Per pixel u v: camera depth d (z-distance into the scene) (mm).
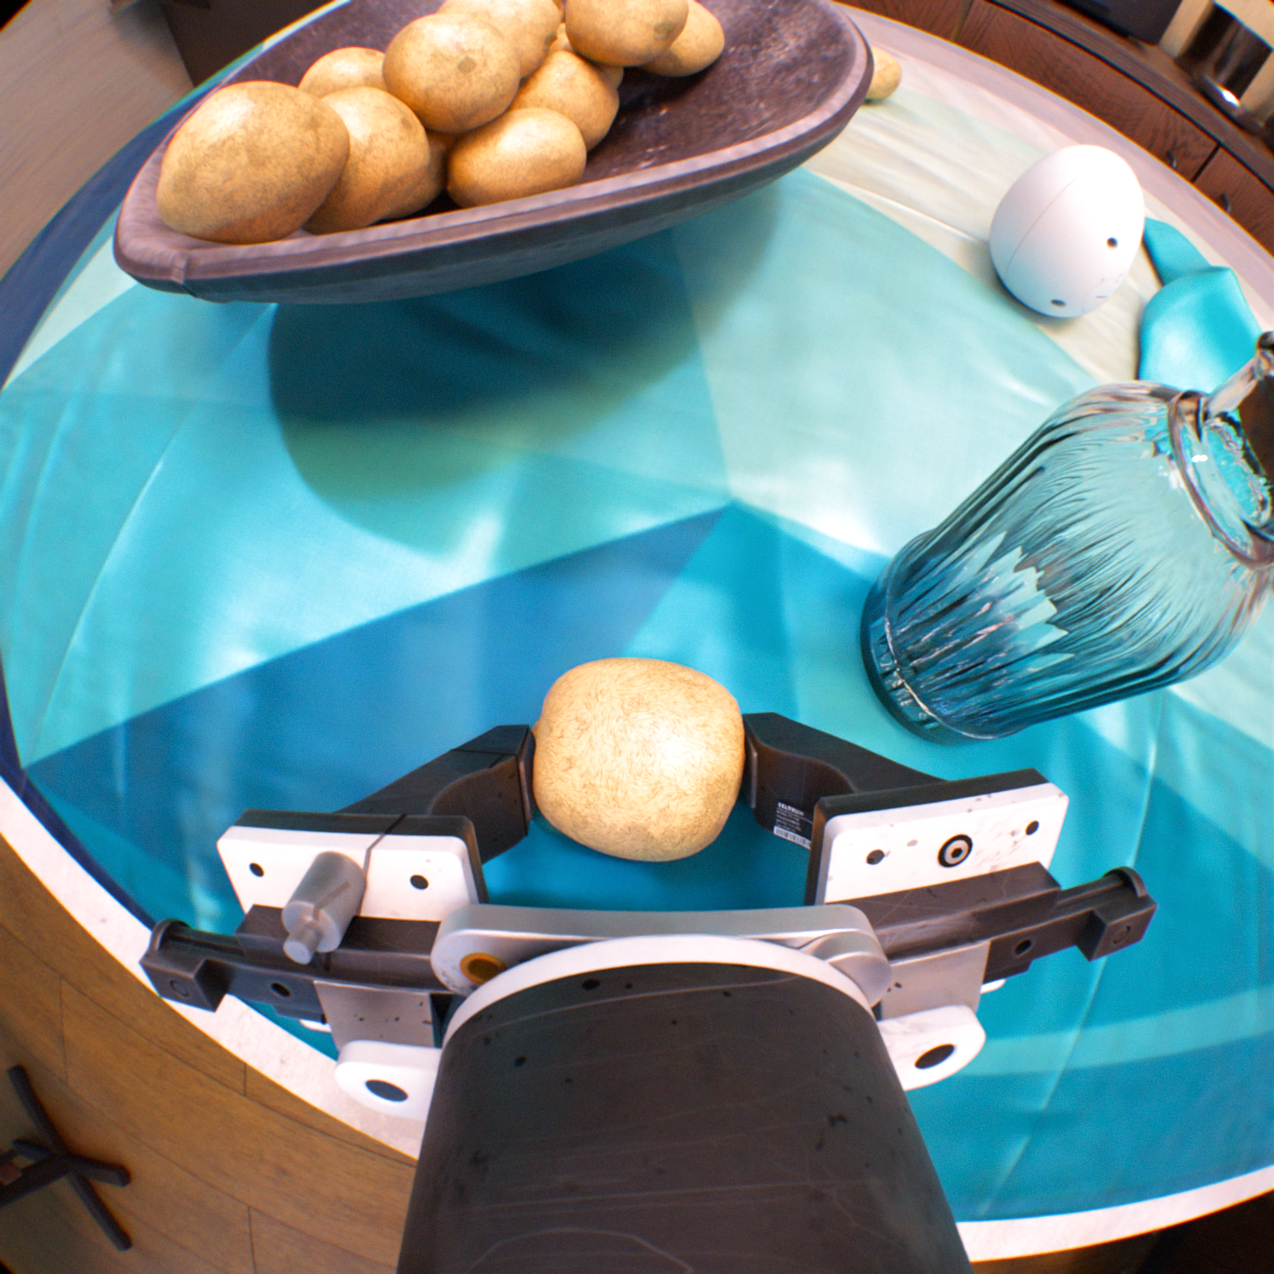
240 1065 783
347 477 186
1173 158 354
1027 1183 134
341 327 202
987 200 250
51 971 765
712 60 189
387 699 169
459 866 82
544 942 65
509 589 179
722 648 178
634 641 177
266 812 89
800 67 166
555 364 200
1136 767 174
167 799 156
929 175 251
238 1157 720
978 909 80
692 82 206
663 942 58
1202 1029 147
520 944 65
